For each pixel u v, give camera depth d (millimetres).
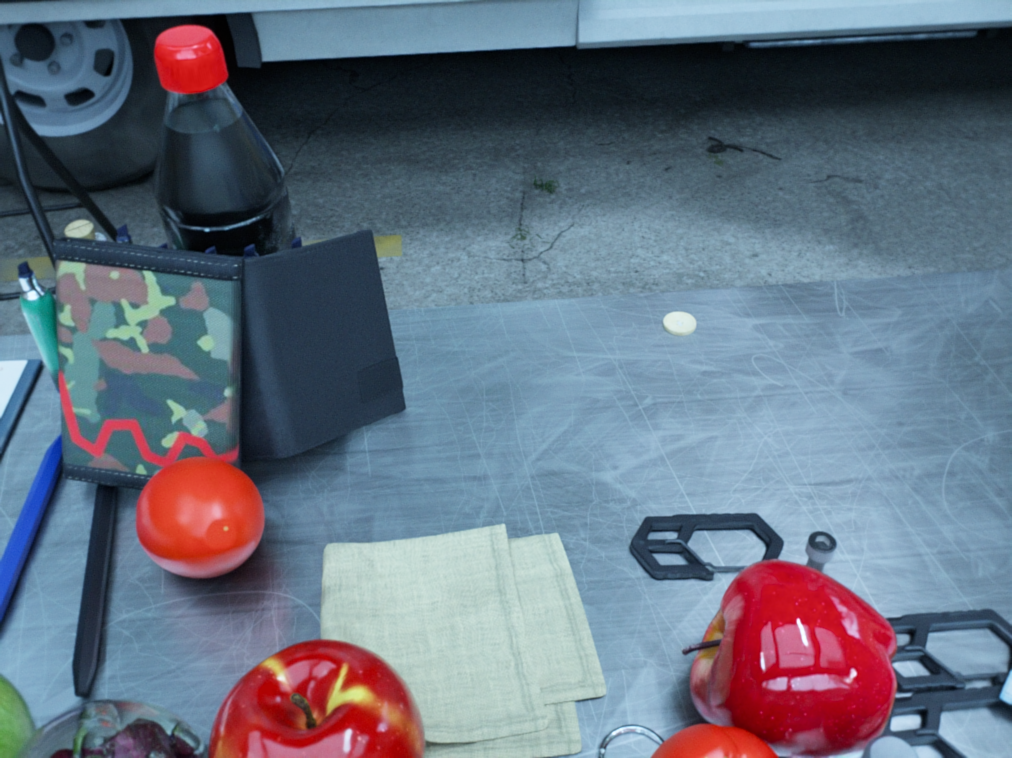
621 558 498
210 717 437
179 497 451
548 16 2166
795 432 560
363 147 2510
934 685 439
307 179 2402
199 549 448
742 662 381
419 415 574
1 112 1632
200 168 498
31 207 1677
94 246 483
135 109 2226
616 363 605
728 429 563
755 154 2461
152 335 493
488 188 2362
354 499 528
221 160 499
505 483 535
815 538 463
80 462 519
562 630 464
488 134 2551
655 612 474
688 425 565
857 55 2858
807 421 567
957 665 451
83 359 502
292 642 465
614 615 473
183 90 481
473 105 2666
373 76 2800
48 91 2220
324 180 2397
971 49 2878
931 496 525
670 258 2146
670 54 2879
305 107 2670
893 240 2185
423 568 488
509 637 459
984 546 500
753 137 2523
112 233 2121
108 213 2304
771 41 2322
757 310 641
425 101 2687
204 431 505
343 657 371
